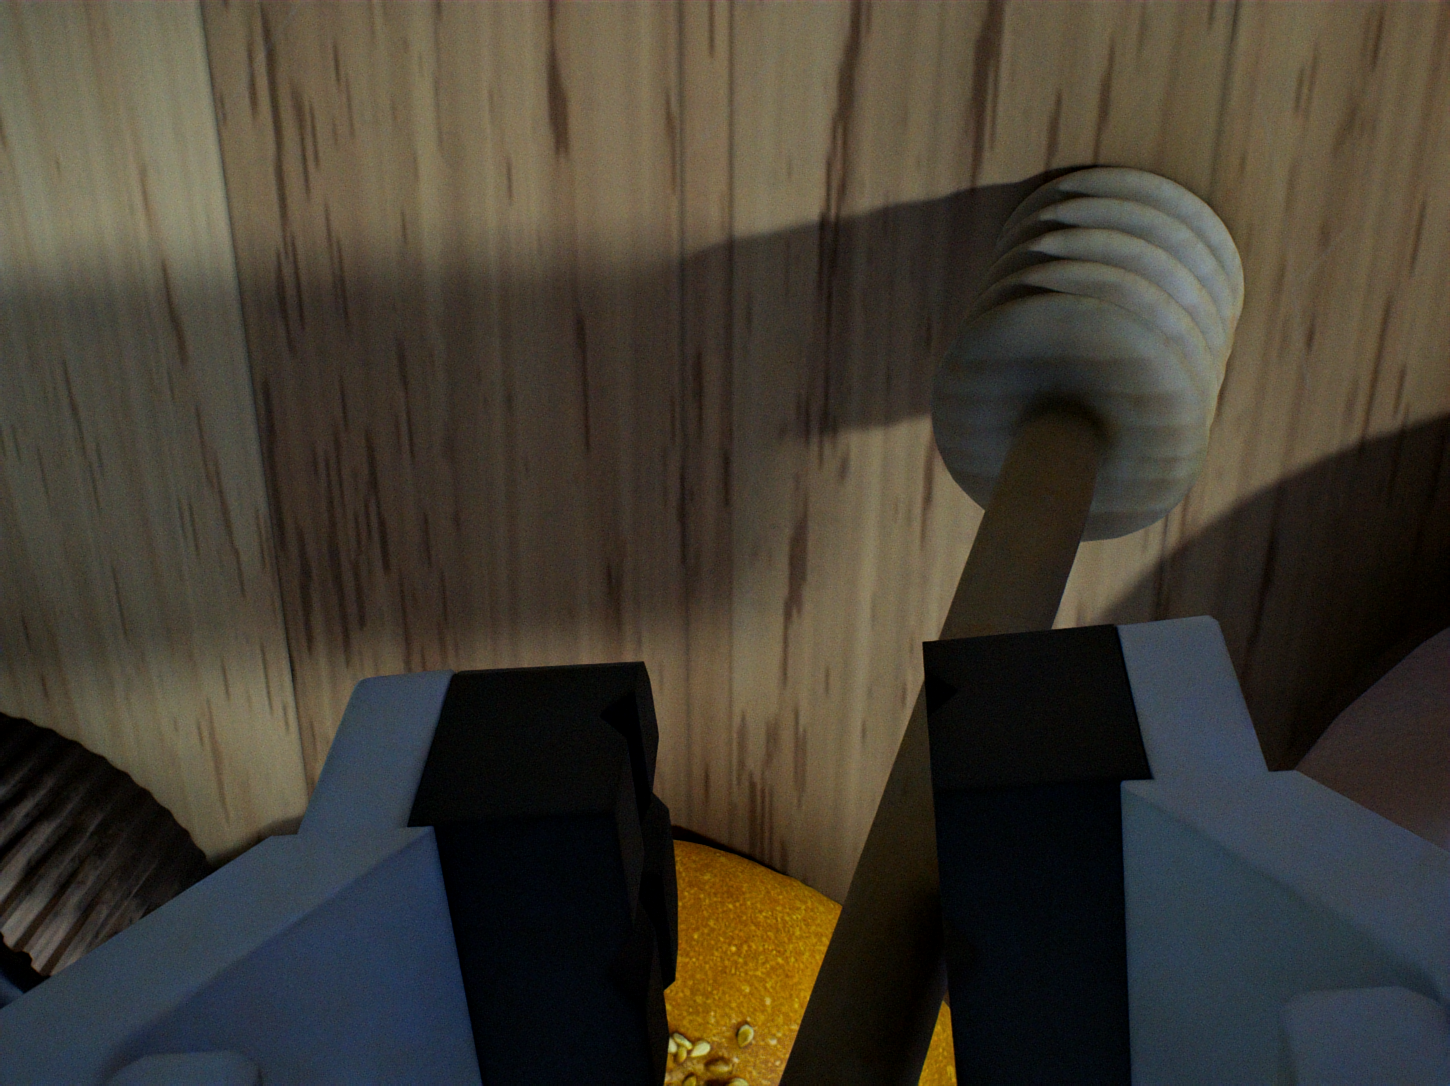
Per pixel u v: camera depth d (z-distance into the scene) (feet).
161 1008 0.292
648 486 0.695
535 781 0.342
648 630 0.726
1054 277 0.543
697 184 0.632
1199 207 0.583
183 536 0.766
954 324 0.632
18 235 0.717
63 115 0.686
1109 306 0.526
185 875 0.836
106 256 0.710
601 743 0.350
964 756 0.335
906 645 0.698
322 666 0.779
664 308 0.658
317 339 0.703
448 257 0.671
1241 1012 0.311
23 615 0.811
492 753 0.350
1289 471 0.625
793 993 0.705
